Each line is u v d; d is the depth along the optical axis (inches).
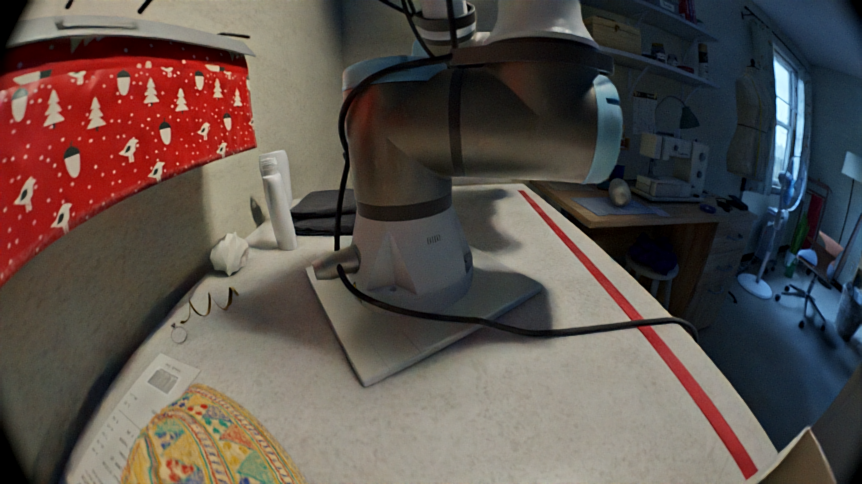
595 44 5.94
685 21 32.12
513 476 4.80
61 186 2.43
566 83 6.13
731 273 41.19
